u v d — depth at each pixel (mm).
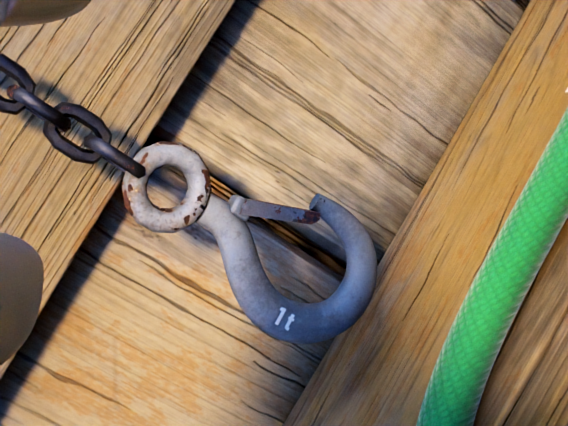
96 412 498
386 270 515
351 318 449
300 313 439
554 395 369
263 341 529
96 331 493
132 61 450
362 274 449
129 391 503
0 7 131
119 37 446
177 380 513
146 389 507
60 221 446
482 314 400
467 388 391
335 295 449
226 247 424
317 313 443
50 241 445
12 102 384
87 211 450
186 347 513
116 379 500
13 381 480
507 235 410
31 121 435
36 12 139
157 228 411
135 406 506
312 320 441
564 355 376
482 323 399
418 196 529
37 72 434
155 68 455
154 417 510
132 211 407
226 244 424
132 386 504
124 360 501
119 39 446
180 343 511
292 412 513
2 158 432
